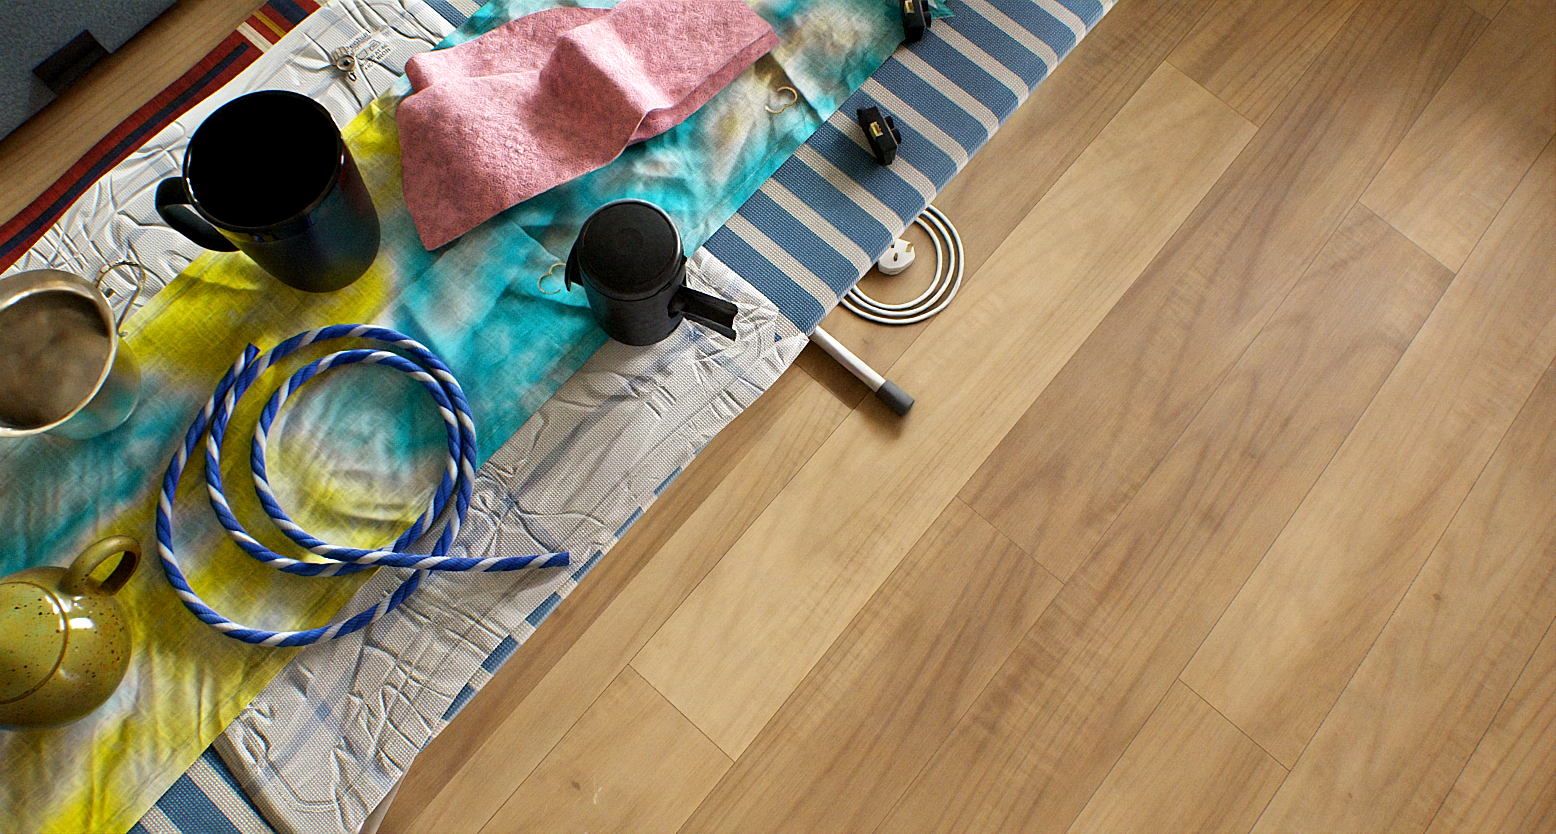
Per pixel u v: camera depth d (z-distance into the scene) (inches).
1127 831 55.18
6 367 21.91
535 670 56.49
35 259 24.42
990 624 58.09
